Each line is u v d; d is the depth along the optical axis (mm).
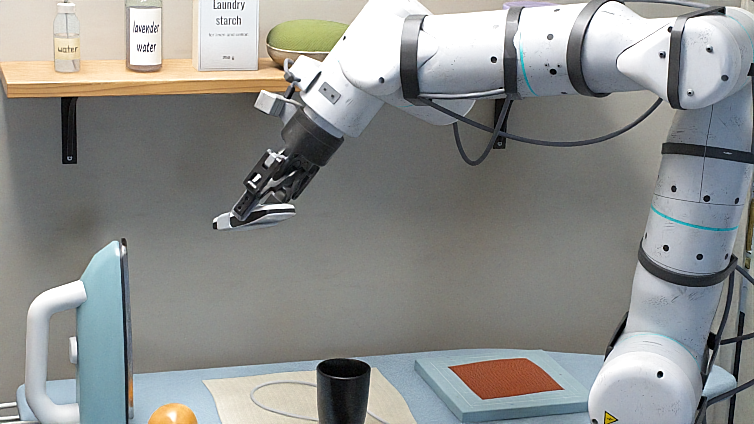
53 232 2307
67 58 2135
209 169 2354
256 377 2335
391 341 2529
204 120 2331
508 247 2548
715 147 1696
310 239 2436
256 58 2213
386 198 2457
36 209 2290
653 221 1759
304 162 2027
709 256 1735
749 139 1715
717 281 1751
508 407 2214
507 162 2505
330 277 2465
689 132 1711
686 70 1622
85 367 2079
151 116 2304
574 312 2620
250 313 2440
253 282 2427
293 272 2443
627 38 1662
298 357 2486
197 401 2239
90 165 2297
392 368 2397
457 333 2562
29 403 2096
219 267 2403
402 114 2426
